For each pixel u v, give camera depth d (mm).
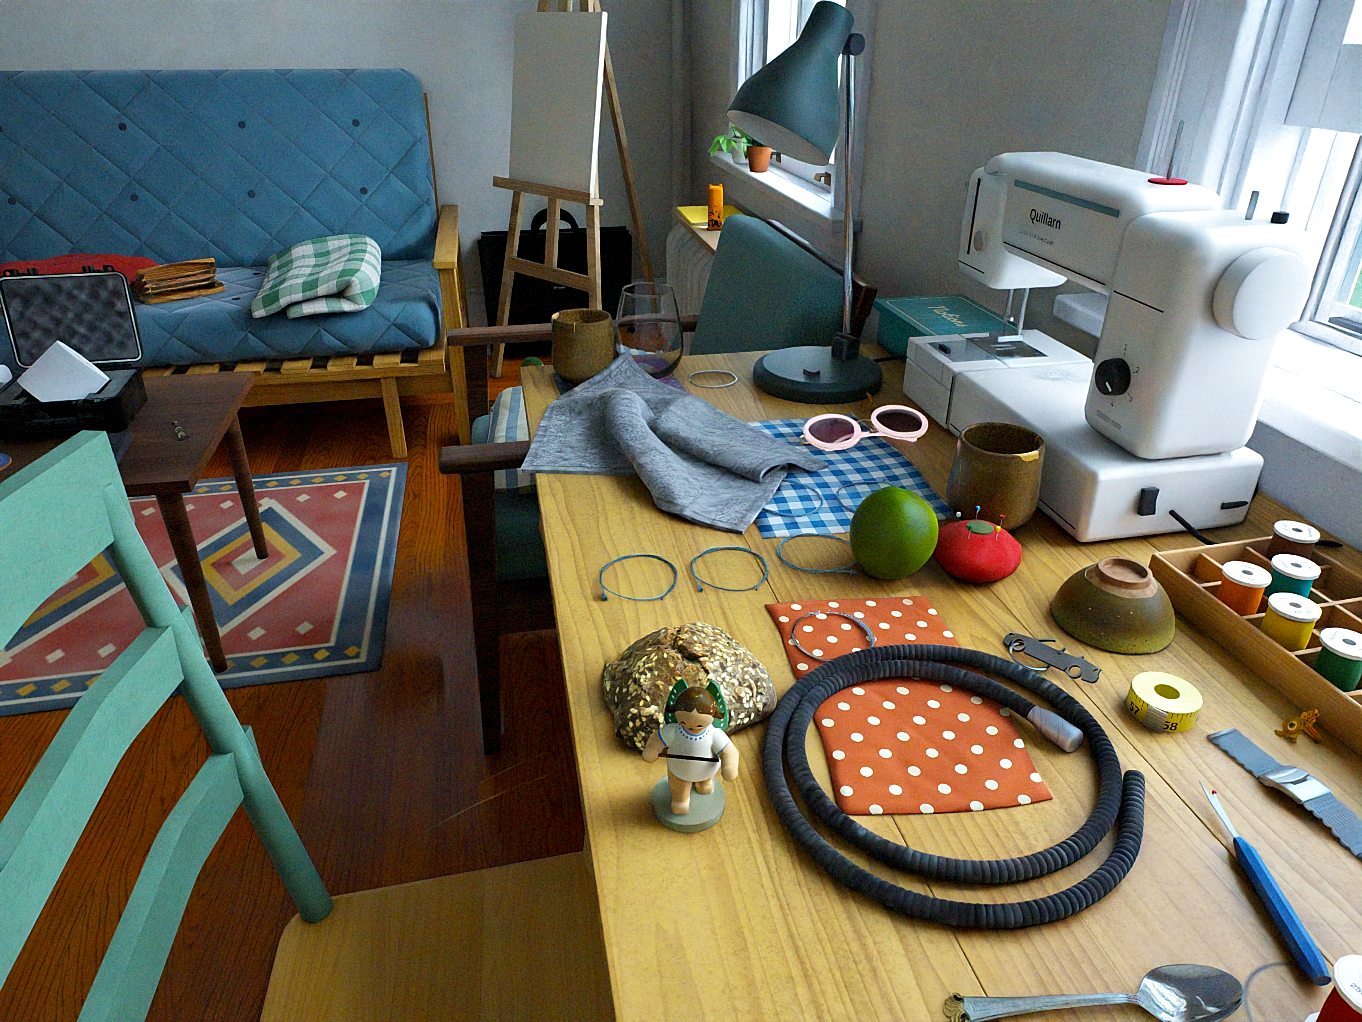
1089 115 1147
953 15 1445
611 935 463
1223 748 582
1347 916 474
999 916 461
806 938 461
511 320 3411
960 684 629
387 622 1964
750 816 532
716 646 609
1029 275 976
